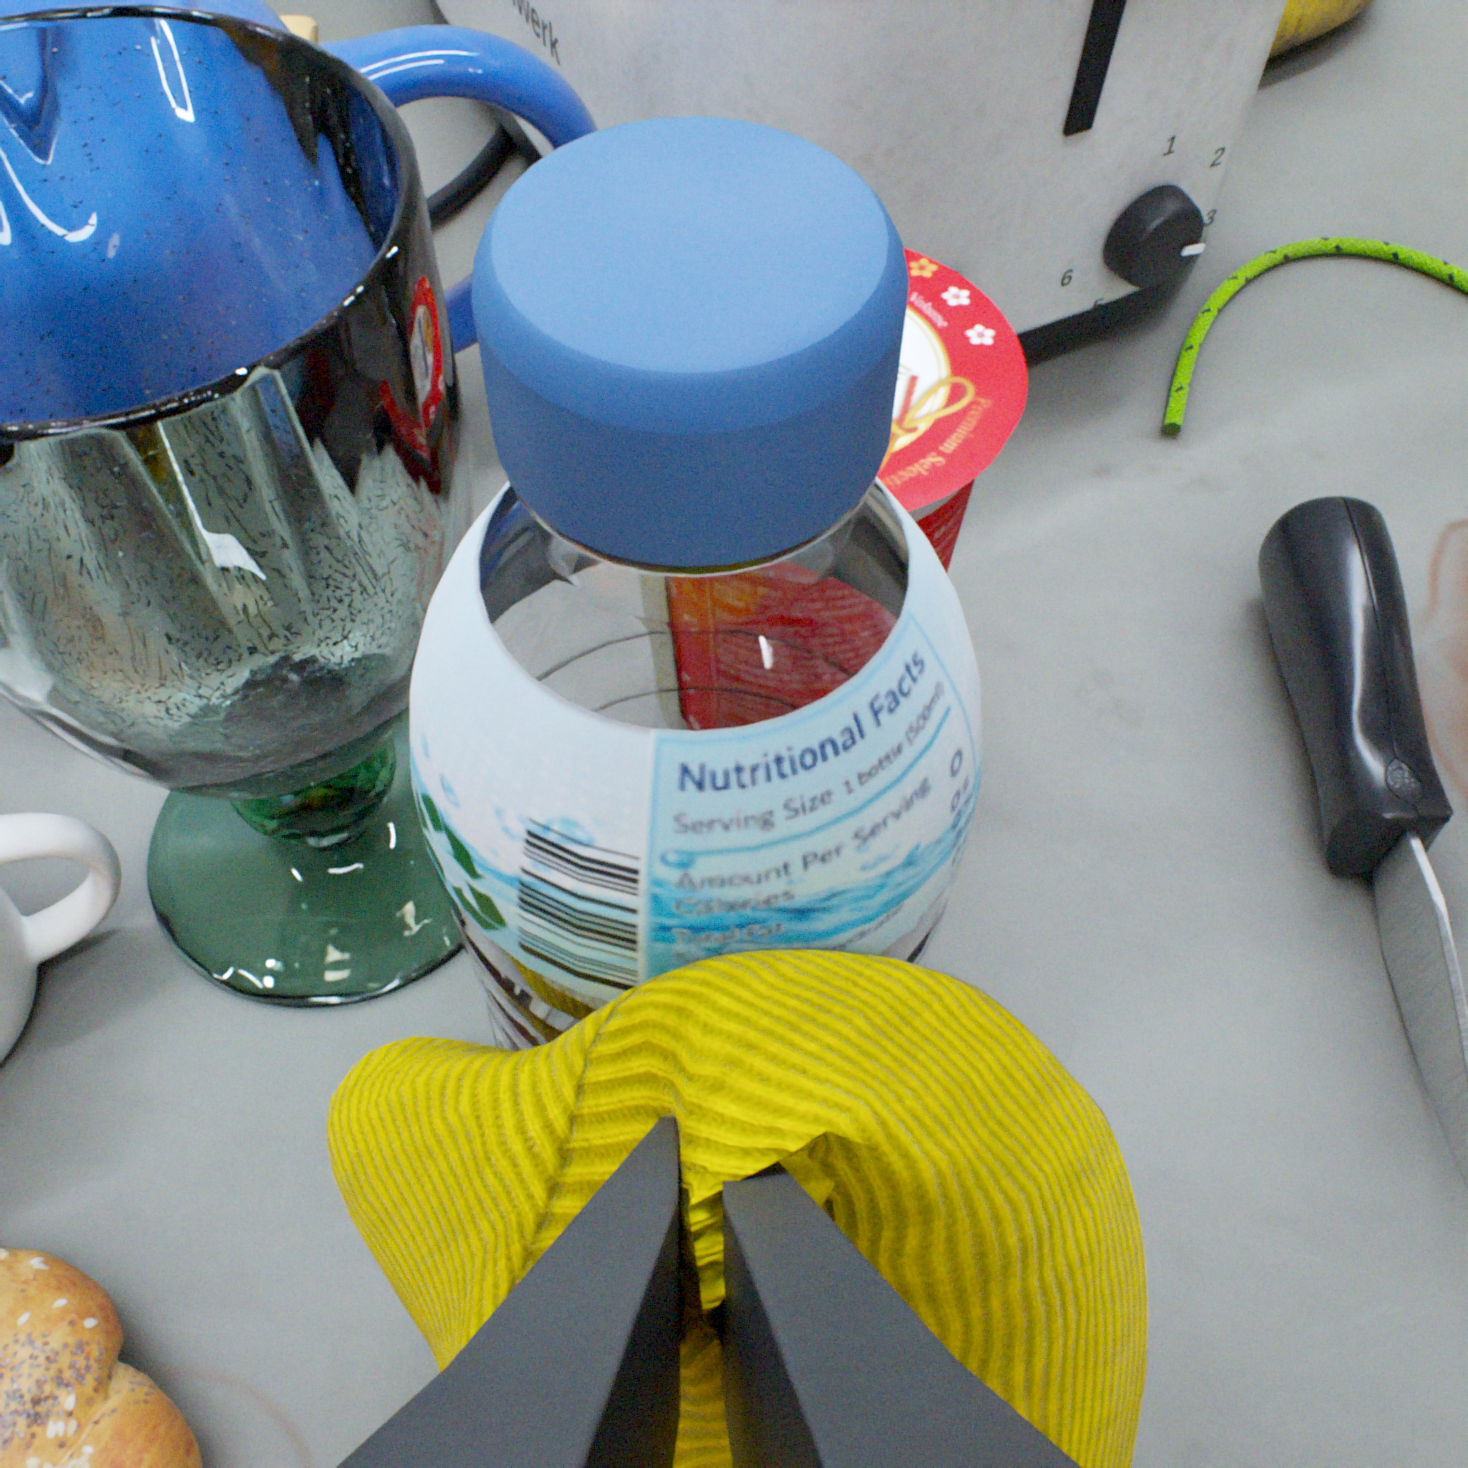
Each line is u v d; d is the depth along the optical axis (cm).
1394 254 42.9
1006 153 33.9
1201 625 35.7
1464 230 43.9
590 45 36.7
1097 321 40.1
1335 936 30.9
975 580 36.5
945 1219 11.6
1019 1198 12.5
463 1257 14.4
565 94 32.8
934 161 33.2
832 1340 8.7
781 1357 8.6
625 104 36.2
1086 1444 14.1
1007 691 34.6
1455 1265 27.2
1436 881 28.8
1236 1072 29.3
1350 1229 27.6
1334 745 31.1
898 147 32.6
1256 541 37.2
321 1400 25.9
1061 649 35.3
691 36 32.5
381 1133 15.8
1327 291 42.5
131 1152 28.4
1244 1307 26.8
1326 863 31.9
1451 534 37.3
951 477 23.3
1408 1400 26.0
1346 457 38.8
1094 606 36.0
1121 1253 14.4
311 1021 29.9
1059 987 30.3
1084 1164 13.9
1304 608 32.6
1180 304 42.3
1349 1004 30.1
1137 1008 30.0
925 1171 11.5
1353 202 44.8
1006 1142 12.7
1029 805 32.8
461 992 30.2
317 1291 26.9
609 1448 8.3
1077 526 37.5
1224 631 35.6
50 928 29.8
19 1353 23.7
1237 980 30.4
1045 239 36.6
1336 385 40.4
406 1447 7.8
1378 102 47.5
